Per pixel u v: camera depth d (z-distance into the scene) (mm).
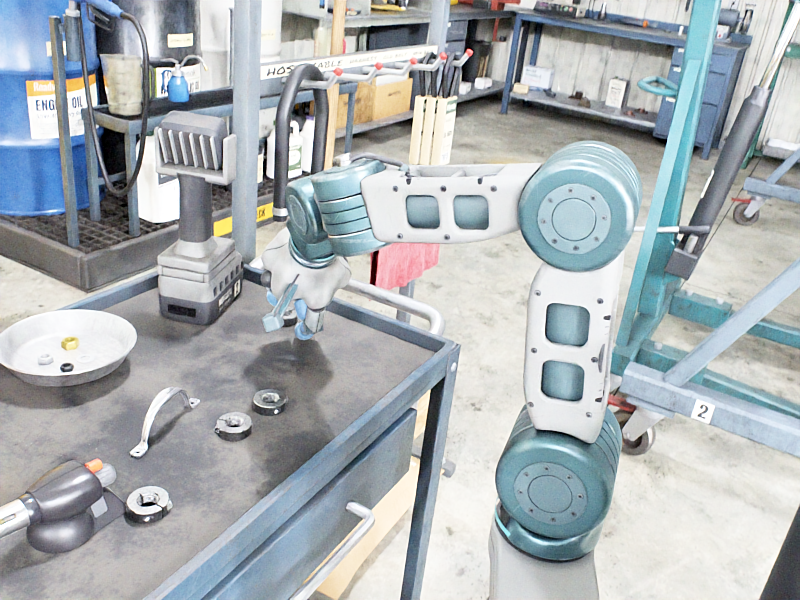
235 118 1229
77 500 639
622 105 6777
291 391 906
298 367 957
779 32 6210
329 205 691
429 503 1121
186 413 842
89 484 647
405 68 1426
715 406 2109
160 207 3162
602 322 638
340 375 951
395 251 1636
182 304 1009
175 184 3181
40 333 920
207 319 1019
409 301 1134
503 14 6520
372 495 898
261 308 1089
